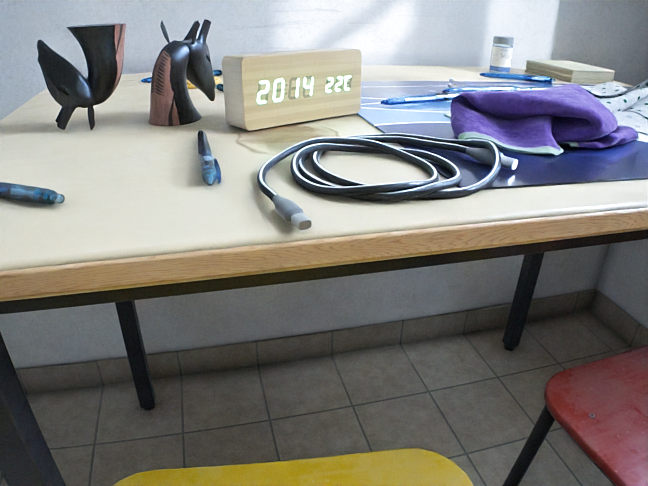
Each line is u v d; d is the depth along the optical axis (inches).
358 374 48.98
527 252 15.49
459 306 53.33
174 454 39.59
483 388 47.22
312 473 18.47
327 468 18.69
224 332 47.26
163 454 39.52
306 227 10.81
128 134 18.29
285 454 40.07
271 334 48.77
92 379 45.69
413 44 38.44
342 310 49.52
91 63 18.26
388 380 48.25
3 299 9.84
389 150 15.82
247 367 49.57
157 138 17.74
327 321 49.72
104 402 44.40
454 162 15.43
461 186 13.52
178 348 46.84
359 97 21.04
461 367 49.98
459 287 52.00
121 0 31.81
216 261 10.60
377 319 51.24
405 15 37.16
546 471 38.26
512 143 17.18
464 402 45.56
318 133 18.48
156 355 46.21
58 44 32.04
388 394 46.53
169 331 45.67
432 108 22.73
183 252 10.39
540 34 40.52
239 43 35.27
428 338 53.97
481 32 39.25
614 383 22.77
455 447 40.81
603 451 19.12
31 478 14.62
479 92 18.33
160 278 10.46
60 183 13.59
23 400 14.30
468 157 15.96
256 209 12.05
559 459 39.29
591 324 56.52
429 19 37.74
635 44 43.19
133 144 17.06
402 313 51.71
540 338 54.22
